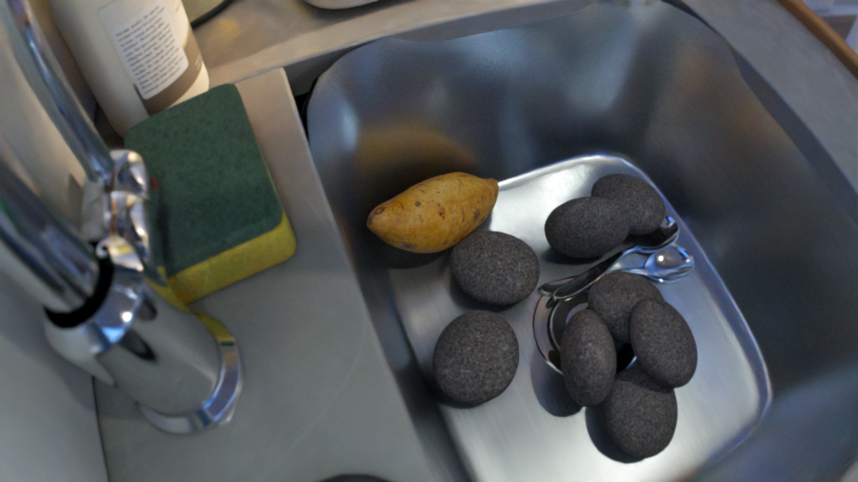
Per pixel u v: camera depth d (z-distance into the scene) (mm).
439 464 256
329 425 183
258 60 296
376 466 174
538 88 388
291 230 215
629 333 315
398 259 402
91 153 154
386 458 176
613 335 341
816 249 283
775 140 298
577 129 431
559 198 431
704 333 361
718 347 354
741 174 341
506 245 369
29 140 181
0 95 156
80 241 114
